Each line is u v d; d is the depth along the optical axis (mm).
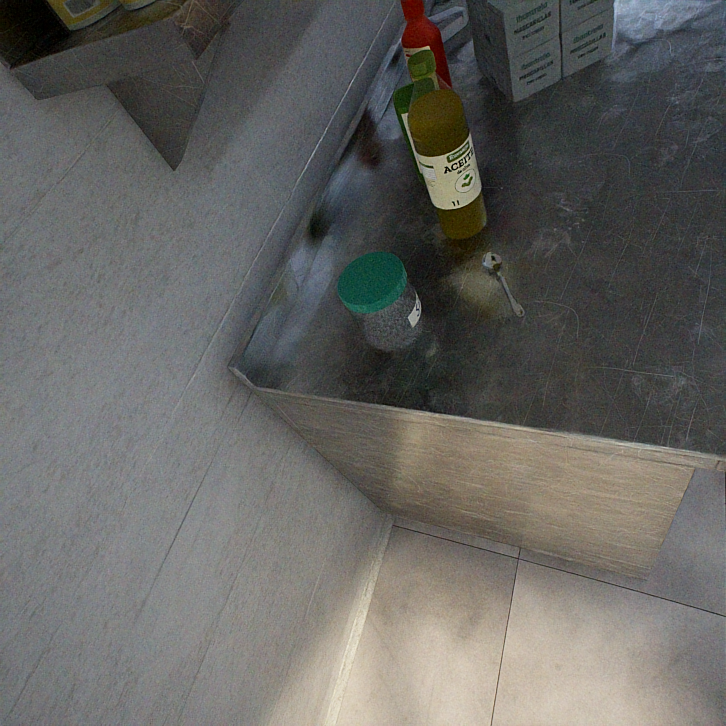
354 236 939
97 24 479
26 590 586
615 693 1126
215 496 853
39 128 554
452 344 728
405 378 726
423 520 1299
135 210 668
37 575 596
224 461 865
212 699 890
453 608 1330
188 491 797
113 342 657
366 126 1073
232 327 854
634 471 630
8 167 531
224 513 876
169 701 800
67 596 631
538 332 688
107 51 452
